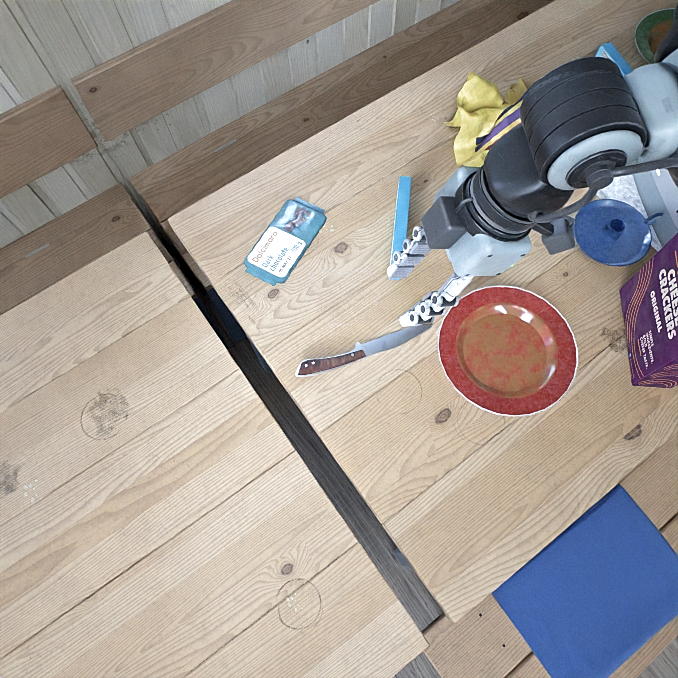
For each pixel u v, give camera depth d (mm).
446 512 710
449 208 424
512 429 751
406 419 758
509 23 1476
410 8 1426
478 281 839
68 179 1194
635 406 761
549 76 332
